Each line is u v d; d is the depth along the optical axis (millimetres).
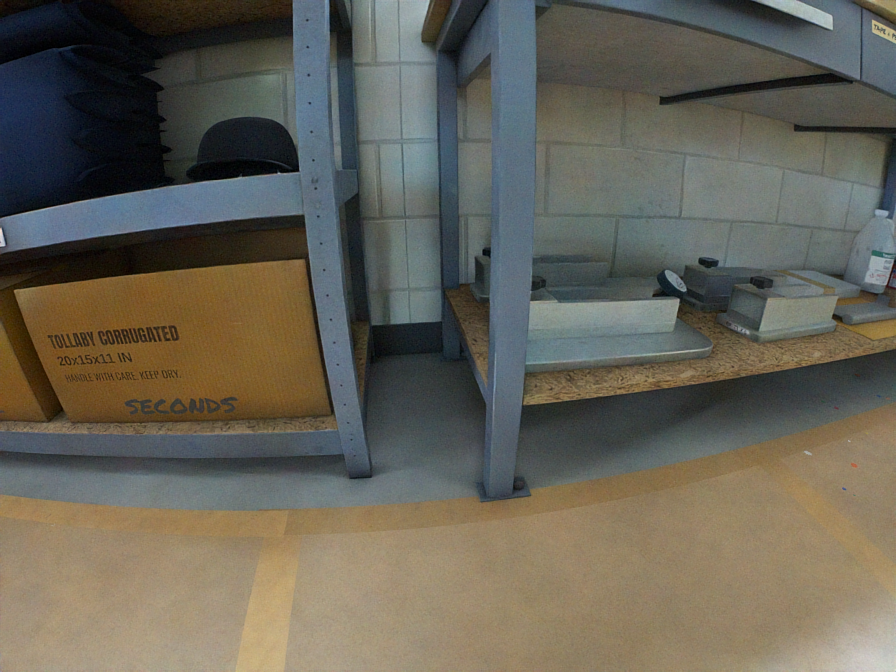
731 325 749
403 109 880
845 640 305
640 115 943
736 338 709
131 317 548
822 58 374
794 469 623
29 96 386
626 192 1031
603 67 633
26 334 564
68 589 393
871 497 515
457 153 889
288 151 643
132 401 604
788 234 1150
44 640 311
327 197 485
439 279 1071
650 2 338
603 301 663
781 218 1121
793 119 830
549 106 913
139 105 617
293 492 643
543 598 453
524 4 345
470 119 908
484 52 568
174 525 545
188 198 460
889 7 323
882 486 532
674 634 377
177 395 613
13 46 366
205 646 363
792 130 995
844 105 573
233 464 702
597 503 610
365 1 754
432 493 650
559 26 441
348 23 726
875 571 382
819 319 723
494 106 411
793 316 699
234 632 389
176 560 483
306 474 688
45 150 426
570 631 403
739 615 383
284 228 884
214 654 355
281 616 421
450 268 1003
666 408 858
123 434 592
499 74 378
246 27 724
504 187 430
